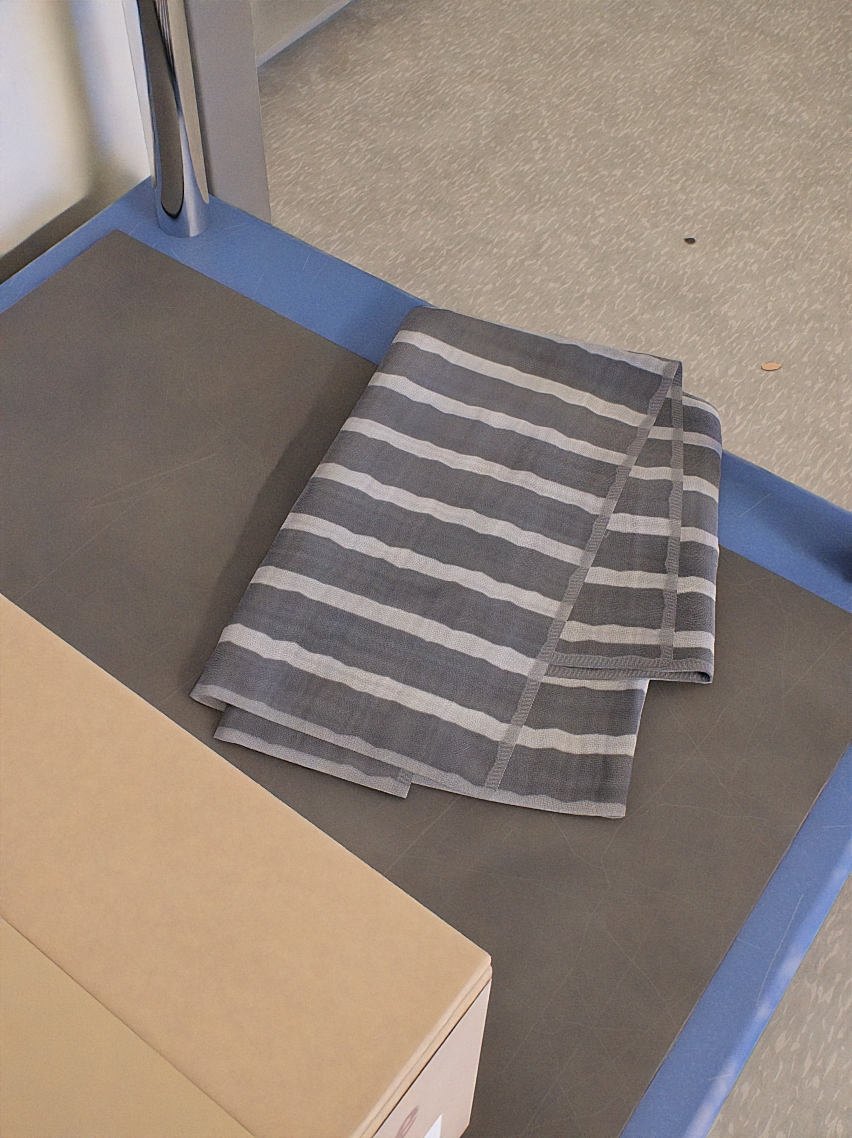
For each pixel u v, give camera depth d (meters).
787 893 0.418
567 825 0.427
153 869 0.282
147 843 0.285
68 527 0.498
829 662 0.467
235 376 0.548
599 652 0.459
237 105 0.699
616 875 0.417
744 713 0.454
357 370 0.551
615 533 0.493
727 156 0.921
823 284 0.842
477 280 0.839
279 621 0.463
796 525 0.508
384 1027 0.262
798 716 0.453
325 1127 0.251
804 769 0.441
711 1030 0.391
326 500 0.492
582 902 0.412
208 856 0.284
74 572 0.486
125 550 0.492
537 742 0.443
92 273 0.585
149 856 0.283
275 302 0.580
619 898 0.413
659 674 0.452
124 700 0.307
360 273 0.592
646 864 0.420
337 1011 0.264
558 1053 0.384
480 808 0.430
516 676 0.454
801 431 0.764
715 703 0.456
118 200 0.622
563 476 0.506
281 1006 0.264
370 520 0.490
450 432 0.519
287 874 0.281
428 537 0.487
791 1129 0.532
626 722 0.443
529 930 0.406
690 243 0.864
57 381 0.544
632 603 0.472
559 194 0.893
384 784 0.432
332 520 0.487
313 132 0.930
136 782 0.294
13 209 0.608
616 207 0.885
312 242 0.859
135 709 0.305
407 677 0.454
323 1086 0.255
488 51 0.995
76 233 0.606
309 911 0.276
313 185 0.894
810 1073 0.546
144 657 0.464
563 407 0.530
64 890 0.278
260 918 0.275
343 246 0.857
